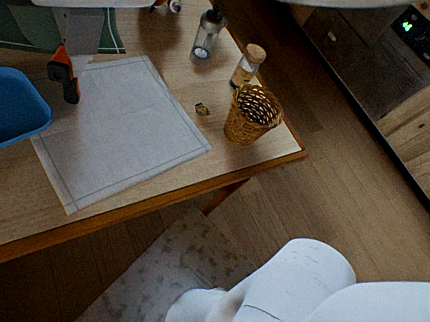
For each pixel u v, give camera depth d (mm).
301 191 1678
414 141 1919
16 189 472
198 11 937
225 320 361
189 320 441
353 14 2074
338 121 2175
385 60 1958
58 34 608
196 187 598
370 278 1538
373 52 2011
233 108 618
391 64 1924
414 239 1819
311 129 2009
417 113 1862
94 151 557
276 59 2304
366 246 1643
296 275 288
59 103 582
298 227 1538
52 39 613
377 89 2051
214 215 1392
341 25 2179
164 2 815
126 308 529
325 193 1740
